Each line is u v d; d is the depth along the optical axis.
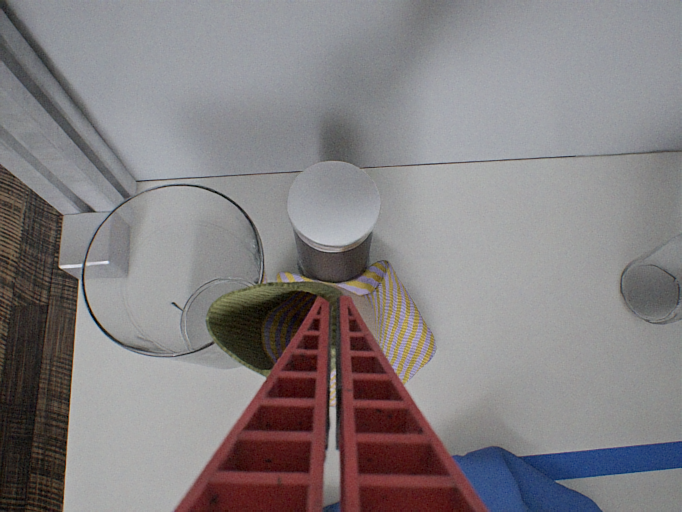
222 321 0.220
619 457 0.369
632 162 0.440
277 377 0.134
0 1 0.243
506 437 0.371
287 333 0.262
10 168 0.309
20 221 1.272
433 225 0.418
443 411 0.375
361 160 0.419
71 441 0.361
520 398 0.379
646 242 0.419
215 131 0.363
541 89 0.346
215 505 0.097
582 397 0.381
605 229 0.421
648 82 0.347
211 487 0.096
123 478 0.355
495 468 0.327
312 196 0.300
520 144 0.414
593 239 0.418
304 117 0.356
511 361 0.387
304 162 0.415
